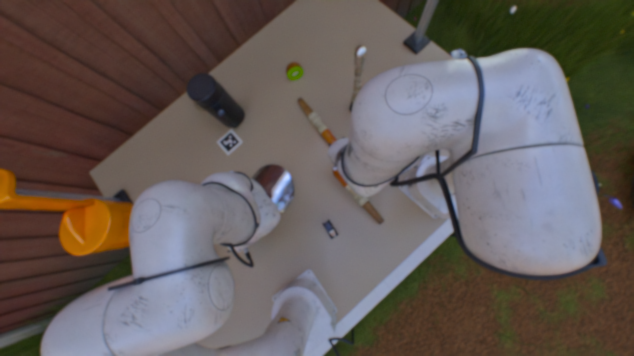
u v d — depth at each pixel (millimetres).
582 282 1094
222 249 601
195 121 688
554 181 128
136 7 560
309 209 597
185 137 681
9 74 499
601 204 1151
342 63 673
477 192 154
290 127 650
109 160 694
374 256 557
